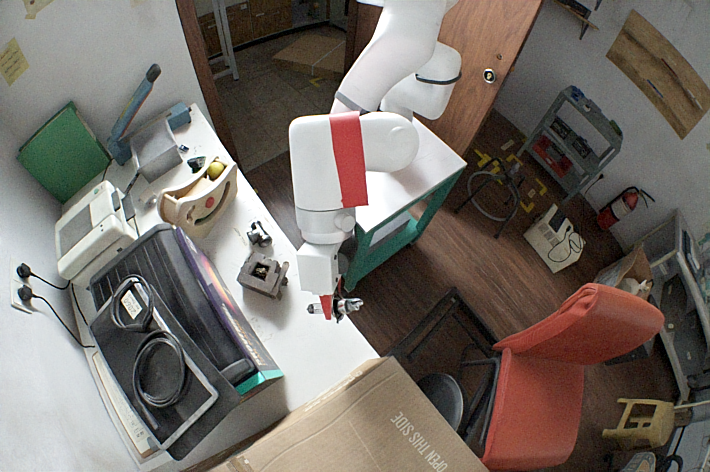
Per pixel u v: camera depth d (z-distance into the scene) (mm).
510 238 1608
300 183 305
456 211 1630
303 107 1973
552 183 1877
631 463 625
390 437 328
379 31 289
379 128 293
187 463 436
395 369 374
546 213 1427
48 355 359
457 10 736
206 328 366
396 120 298
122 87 704
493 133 2043
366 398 353
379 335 1315
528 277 1499
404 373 372
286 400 537
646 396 1090
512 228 1642
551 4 1119
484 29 714
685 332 963
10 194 384
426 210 1182
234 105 1962
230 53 1842
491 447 688
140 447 424
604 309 514
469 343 1316
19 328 293
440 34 873
